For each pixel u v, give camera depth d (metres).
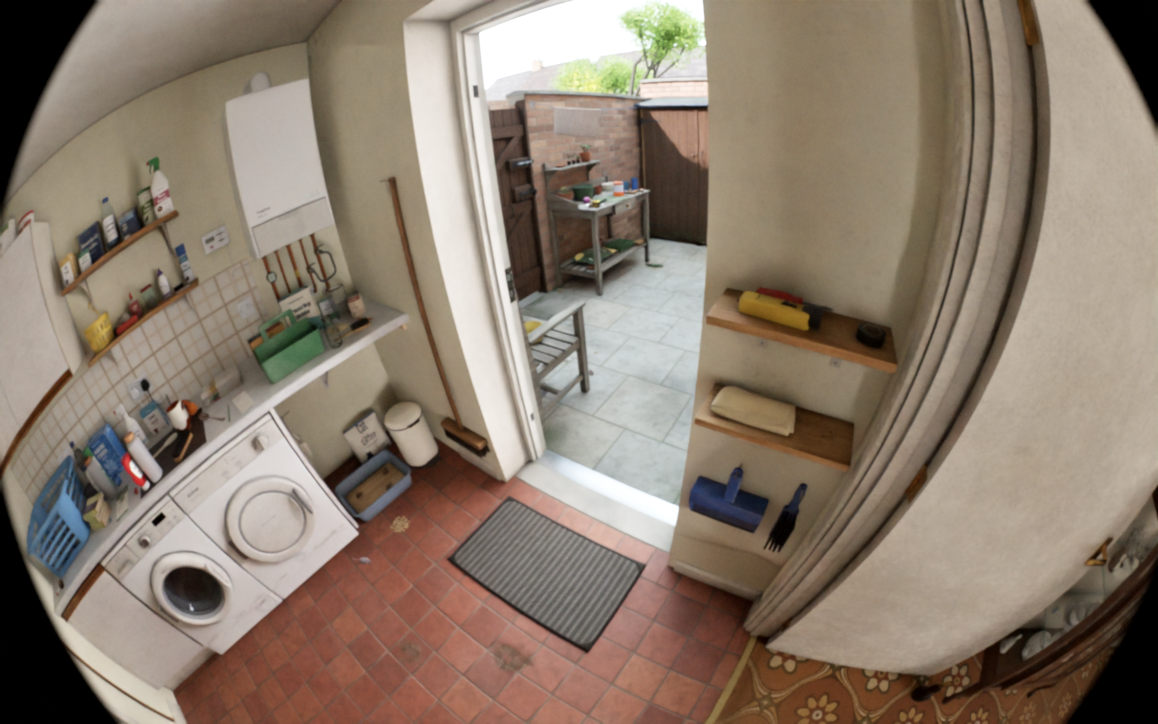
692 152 4.164
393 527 1.624
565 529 1.622
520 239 3.370
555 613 1.272
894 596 0.596
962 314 0.353
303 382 1.202
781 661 0.973
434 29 0.875
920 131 0.374
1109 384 0.157
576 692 0.984
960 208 0.309
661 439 2.071
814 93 0.450
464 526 1.649
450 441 2.054
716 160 0.611
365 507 1.686
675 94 4.441
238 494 0.967
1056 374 0.244
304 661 0.917
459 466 1.981
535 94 2.882
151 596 0.490
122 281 0.682
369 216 1.382
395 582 1.362
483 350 1.534
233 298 1.246
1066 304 0.207
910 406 0.469
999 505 0.365
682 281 3.854
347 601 1.239
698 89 4.236
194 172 0.885
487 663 1.079
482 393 1.588
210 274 1.113
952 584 0.481
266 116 0.940
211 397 1.044
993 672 0.356
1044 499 0.289
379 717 0.795
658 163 4.492
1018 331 0.277
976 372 0.377
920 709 0.540
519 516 1.692
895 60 0.334
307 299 1.431
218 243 1.097
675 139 4.197
